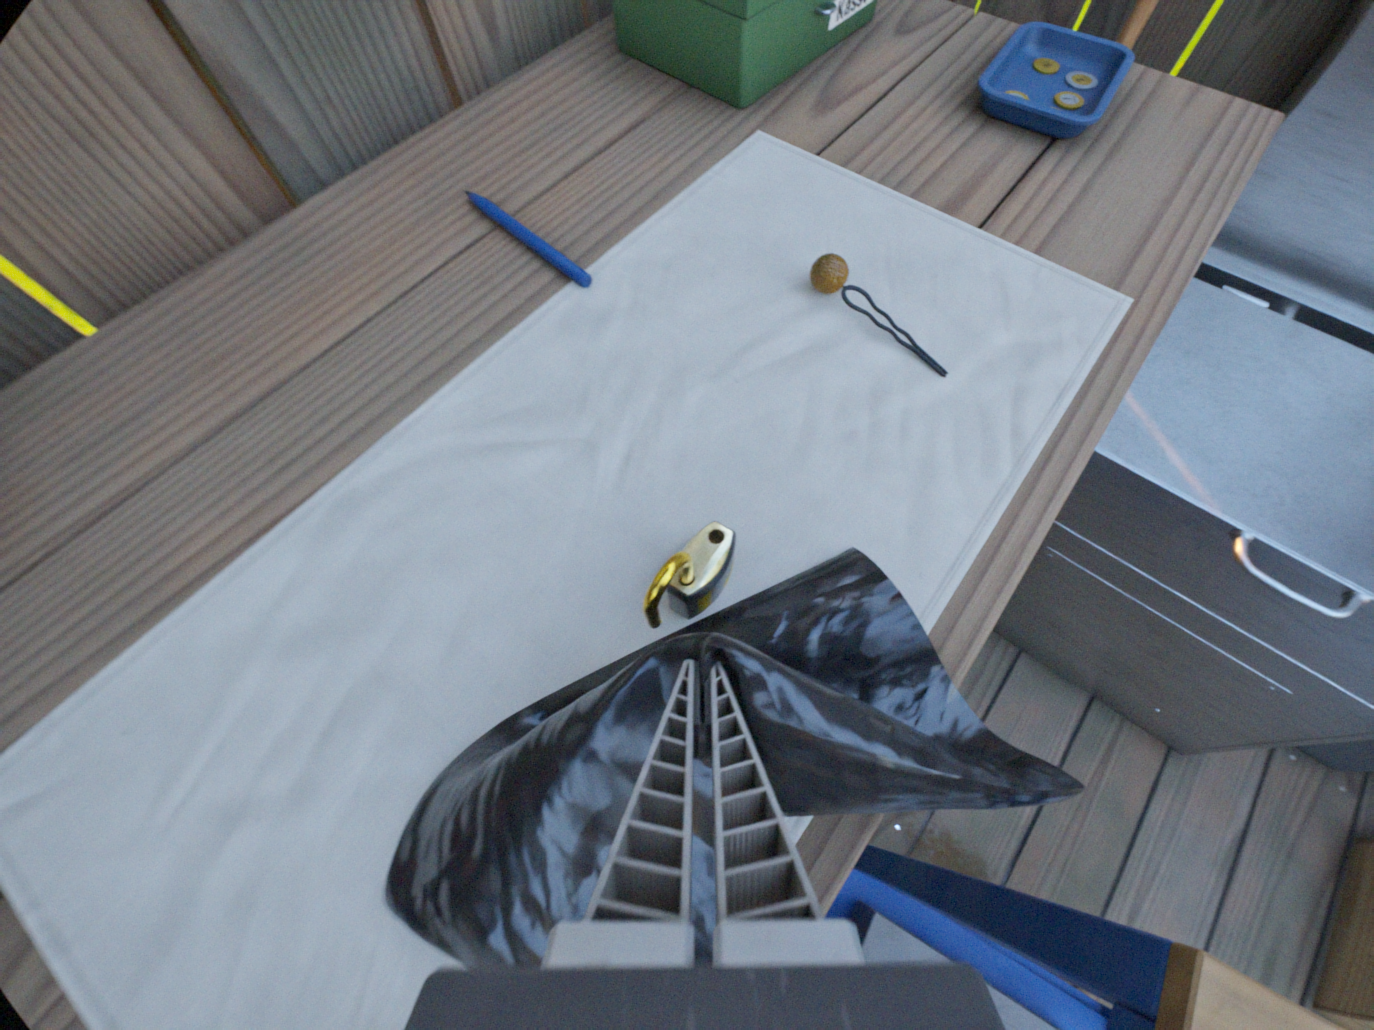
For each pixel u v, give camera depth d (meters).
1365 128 0.666
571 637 0.285
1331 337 0.769
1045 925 0.294
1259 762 1.058
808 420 0.339
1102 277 0.390
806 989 0.080
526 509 0.316
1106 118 0.470
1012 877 0.983
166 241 0.410
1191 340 0.769
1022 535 0.307
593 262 0.401
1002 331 0.369
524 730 0.262
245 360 0.366
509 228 0.407
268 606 0.293
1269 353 0.758
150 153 0.378
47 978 0.226
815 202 0.425
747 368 0.357
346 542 0.308
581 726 0.199
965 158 0.448
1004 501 0.315
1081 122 0.434
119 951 0.230
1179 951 0.216
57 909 0.236
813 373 0.355
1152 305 0.379
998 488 0.319
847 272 0.368
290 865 0.243
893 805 0.210
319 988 0.224
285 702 0.272
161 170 0.387
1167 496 0.677
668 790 0.148
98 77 0.341
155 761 0.261
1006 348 0.362
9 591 0.299
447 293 0.389
